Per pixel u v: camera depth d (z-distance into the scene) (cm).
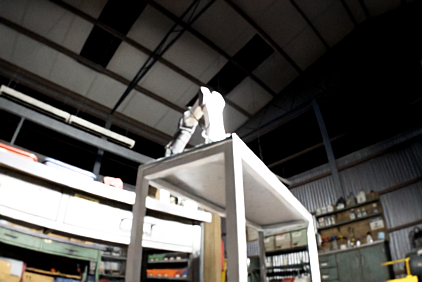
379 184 423.0
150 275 365.6
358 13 542.2
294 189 578.4
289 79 699.4
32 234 207.2
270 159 673.1
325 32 584.9
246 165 59.9
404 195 376.1
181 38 556.4
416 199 354.6
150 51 569.7
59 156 531.8
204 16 519.9
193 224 107.8
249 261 522.2
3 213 57.1
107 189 82.3
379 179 425.6
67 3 431.3
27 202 63.9
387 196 401.4
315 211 503.6
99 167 588.1
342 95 558.0
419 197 351.3
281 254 529.3
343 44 600.3
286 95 711.0
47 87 564.9
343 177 490.2
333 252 378.6
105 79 606.4
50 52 510.0
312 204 527.3
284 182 552.3
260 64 654.0
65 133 347.0
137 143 716.5
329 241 450.4
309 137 597.4
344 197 467.4
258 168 64.1
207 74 650.2
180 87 670.3
